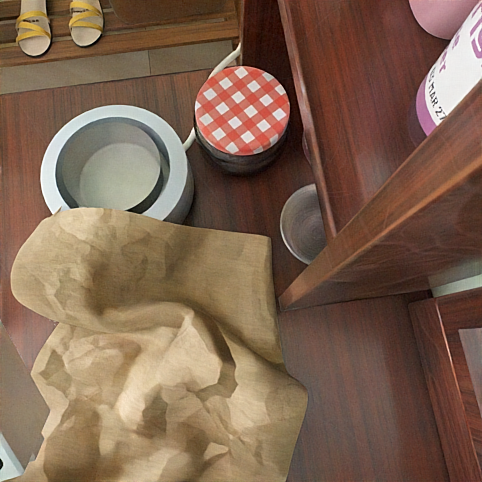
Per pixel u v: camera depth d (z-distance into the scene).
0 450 0.175
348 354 0.398
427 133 0.173
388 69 0.197
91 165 0.409
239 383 0.339
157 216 0.367
